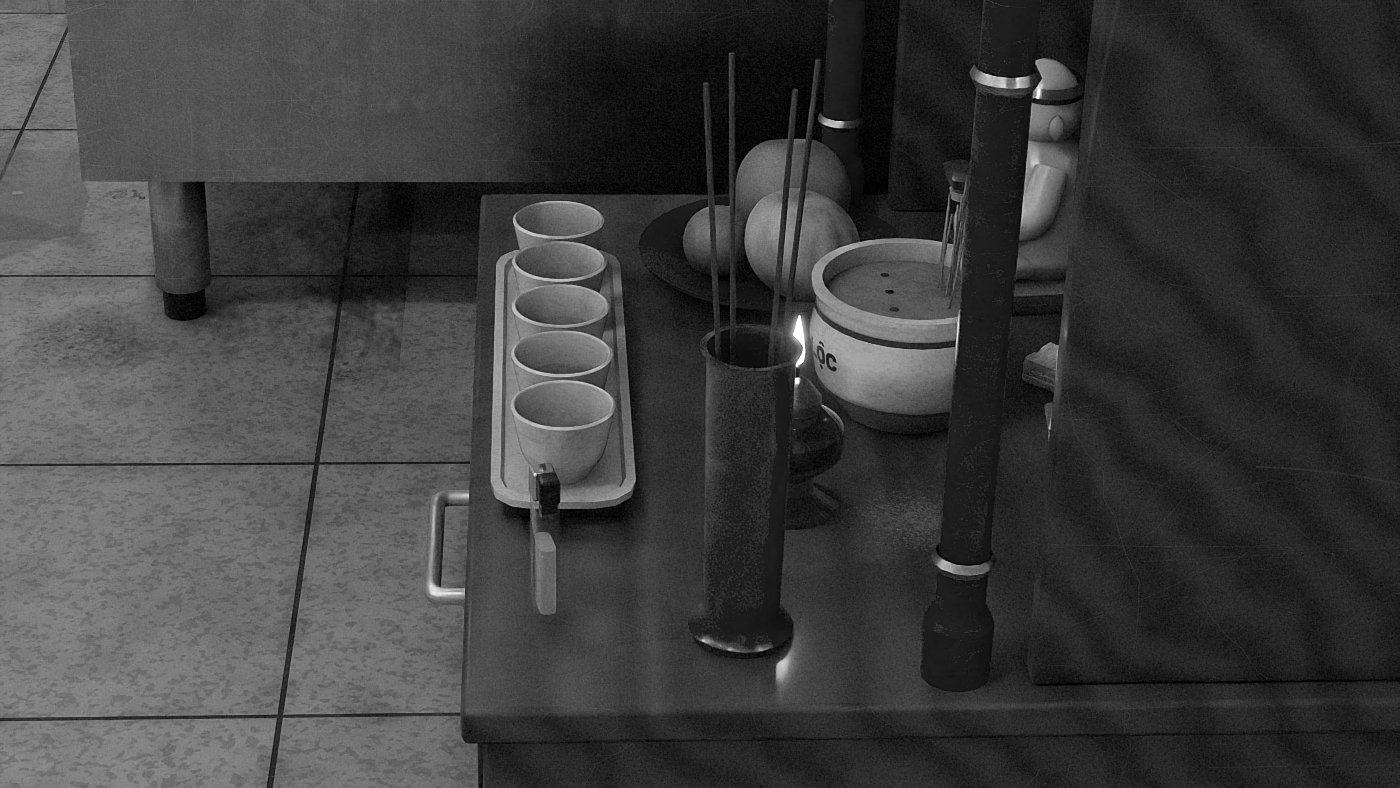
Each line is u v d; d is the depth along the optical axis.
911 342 1.414
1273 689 1.246
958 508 1.197
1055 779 1.256
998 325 1.152
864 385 1.432
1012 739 1.243
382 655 1.588
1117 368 1.164
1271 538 1.211
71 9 1.824
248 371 1.911
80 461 1.787
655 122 1.890
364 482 1.773
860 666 1.253
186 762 1.487
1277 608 1.229
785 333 1.210
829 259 1.476
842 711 1.224
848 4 1.652
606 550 1.340
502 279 1.584
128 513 1.728
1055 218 1.578
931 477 1.417
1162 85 1.102
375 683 1.562
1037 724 1.234
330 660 1.582
